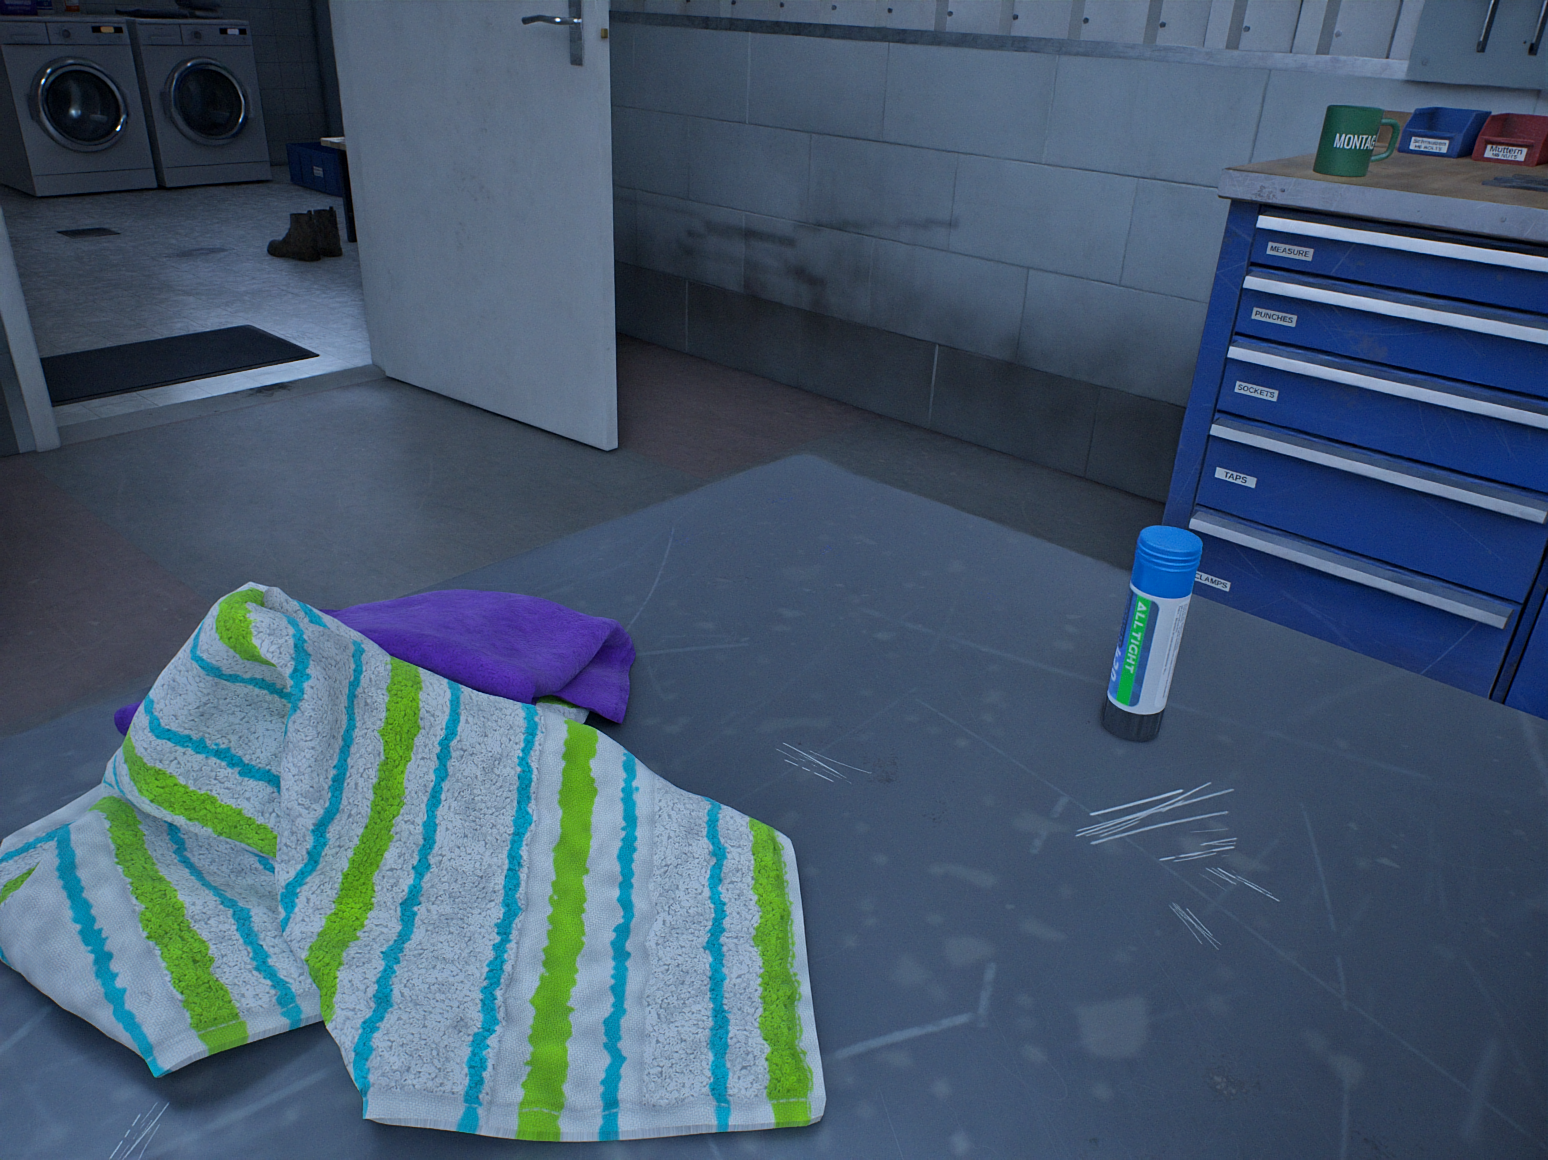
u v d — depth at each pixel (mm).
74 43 5777
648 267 3866
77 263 4666
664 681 533
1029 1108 334
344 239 5321
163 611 2168
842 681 539
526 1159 313
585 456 2980
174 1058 322
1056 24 2674
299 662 357
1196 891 420
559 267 2875
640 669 541
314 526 2531
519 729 423
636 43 3586
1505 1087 348
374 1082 315
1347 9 2298
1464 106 2187
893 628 587
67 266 4612
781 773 473
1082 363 2893
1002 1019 363
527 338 3040
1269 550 1921
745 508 717
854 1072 343
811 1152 318
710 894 397
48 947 343
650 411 3323
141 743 377
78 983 335
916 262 3135
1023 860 431
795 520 704
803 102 3225
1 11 5657
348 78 3188
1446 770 496
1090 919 405
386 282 3334
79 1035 343
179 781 385
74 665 1988
